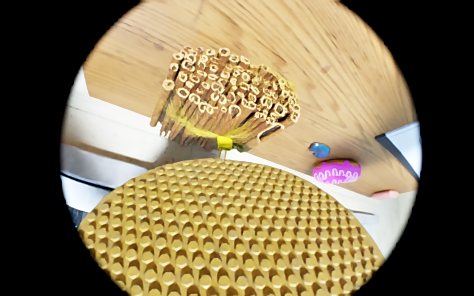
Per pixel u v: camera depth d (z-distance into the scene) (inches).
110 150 8.28
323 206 2.31
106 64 5.95
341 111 7.37
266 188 2.49
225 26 4.48
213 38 4.88
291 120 5.32
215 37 4.84
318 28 4.16
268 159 14.30
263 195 2.34
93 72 6.33
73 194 9.49
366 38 4.03
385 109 6.67
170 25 4.50
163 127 5.92
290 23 4.18
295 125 8.96
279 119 5.99
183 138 6.16
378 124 7.78
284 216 2.09
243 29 4.52
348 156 11.87
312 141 10.42
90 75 6.50
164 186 2.18
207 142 6.55
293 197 2.40
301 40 4.60
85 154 6.65
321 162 13.41
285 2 3.66
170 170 2.51
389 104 6.33
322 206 2.31
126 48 5.27
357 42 4.26
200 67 4.79
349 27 3.89
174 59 4.48
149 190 2.10
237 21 4.31
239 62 5.37
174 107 4.71
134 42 5.05
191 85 4.41
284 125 5.60
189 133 5.70
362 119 7.65
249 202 2.18
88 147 7.65
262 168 3.02
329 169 12.23
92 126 7.99
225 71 5.26
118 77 6.70
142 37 4.88
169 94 4.53
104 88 7.42
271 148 12.10
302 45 4.75
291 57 5.21
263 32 4.54
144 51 5.42
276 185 2.64
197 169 2.64
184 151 10.73
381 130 8.21
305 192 2.56
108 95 7.96
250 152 13.26
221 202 2.14
